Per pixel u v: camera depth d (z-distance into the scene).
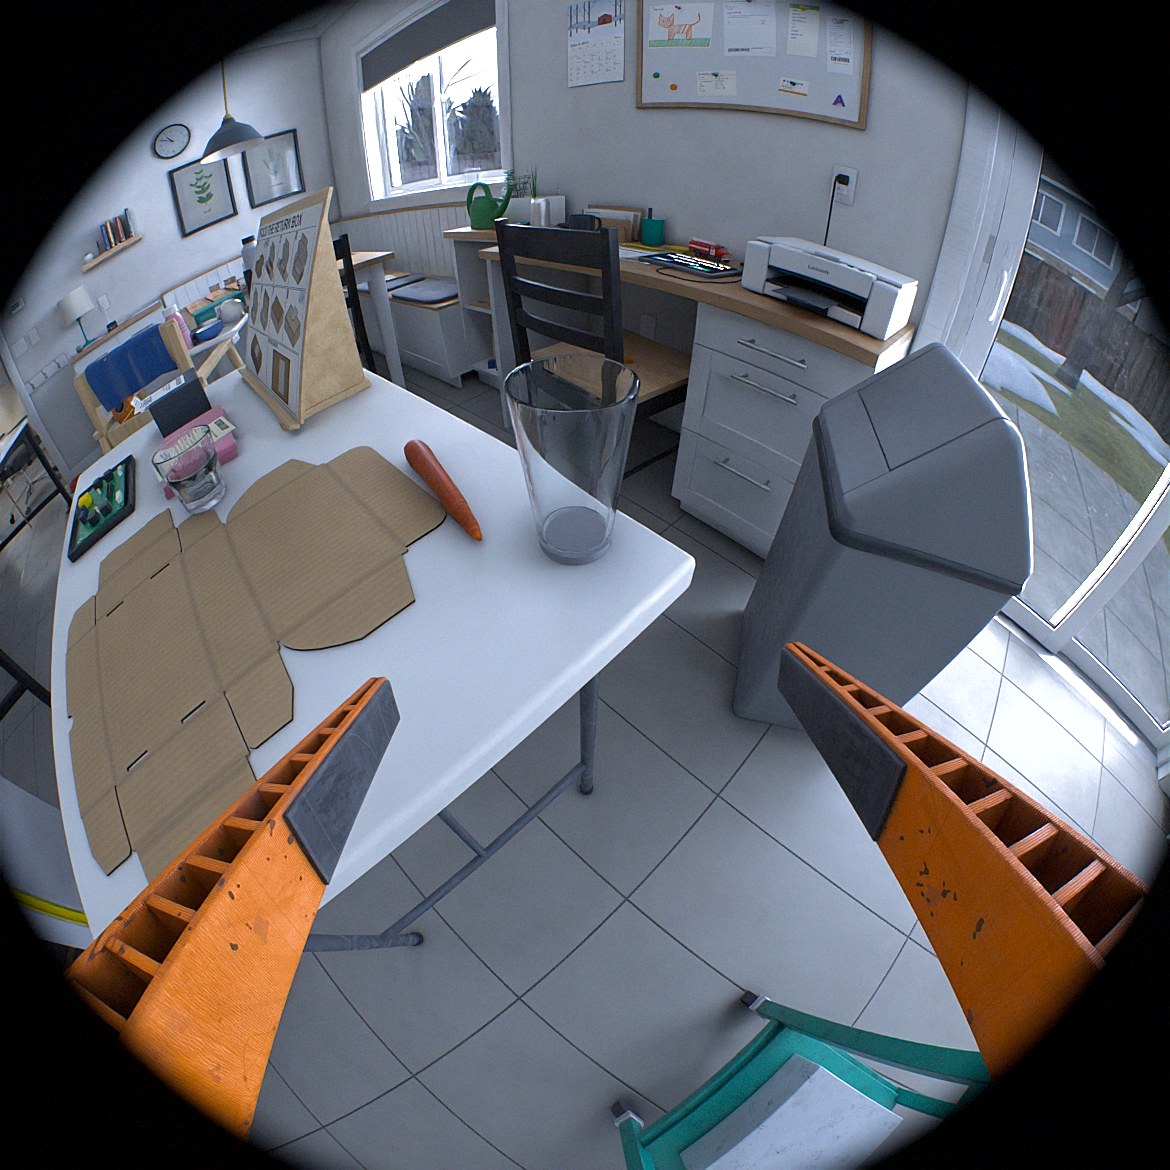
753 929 0.751
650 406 1.207
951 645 0.659
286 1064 0.495
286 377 0.537
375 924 0.753
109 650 0.313
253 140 1.112
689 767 0.992
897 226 0.785
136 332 1.730
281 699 0.295
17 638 1.143
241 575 0.374
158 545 0.408
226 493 0.466
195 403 0.602
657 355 1.331
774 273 0.873
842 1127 0.271
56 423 1.699
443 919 0.776
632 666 1.162
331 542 0.398
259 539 0.405
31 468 2.483
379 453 0.494
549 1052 0.599
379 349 2.542
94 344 1.507
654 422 1.901
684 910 0.790
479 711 0.299
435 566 0.380
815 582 0.674
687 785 0.965
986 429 0.412
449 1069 0.559
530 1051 0.599
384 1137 0.419
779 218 1.010
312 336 0.503
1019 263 0.625
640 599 0.357
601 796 0.955
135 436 0.632
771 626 0.876
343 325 0.527
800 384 0.901
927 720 1.021
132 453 0.584
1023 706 1.007
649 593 0.361
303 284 0.440
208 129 1.298
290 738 0.280
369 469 0.469
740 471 1.177
